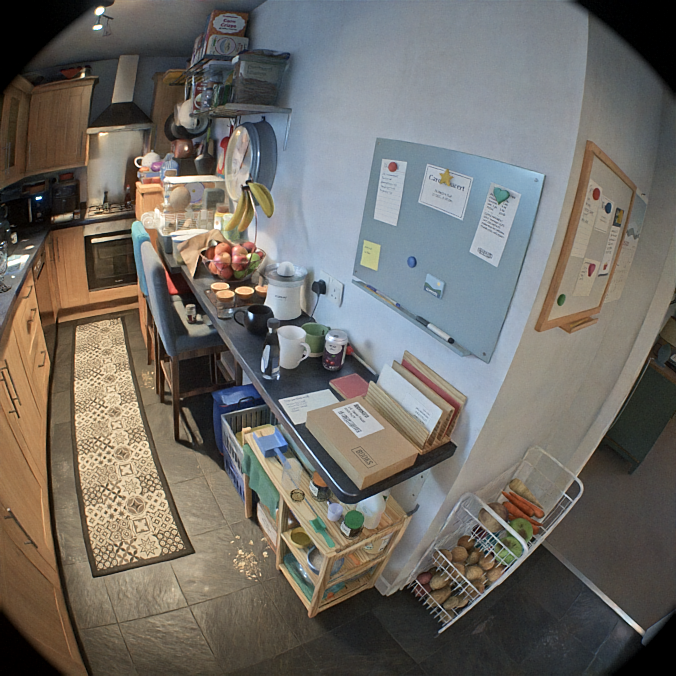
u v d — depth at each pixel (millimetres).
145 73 2438
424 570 1366
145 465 1756
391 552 1234
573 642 1086
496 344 802
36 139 1980
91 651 839
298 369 1147
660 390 1878
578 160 558
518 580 1443
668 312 2378
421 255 932
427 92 782
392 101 887
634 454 2079
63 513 1350
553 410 1263
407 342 1048
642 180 844
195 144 2121
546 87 529
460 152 754
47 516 1145
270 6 1304
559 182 586
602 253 814
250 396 1794
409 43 767
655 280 1018
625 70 514
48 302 2199
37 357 1692
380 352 1154
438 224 863
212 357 2357
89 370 2307
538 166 614
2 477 805
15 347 1274
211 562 1385
